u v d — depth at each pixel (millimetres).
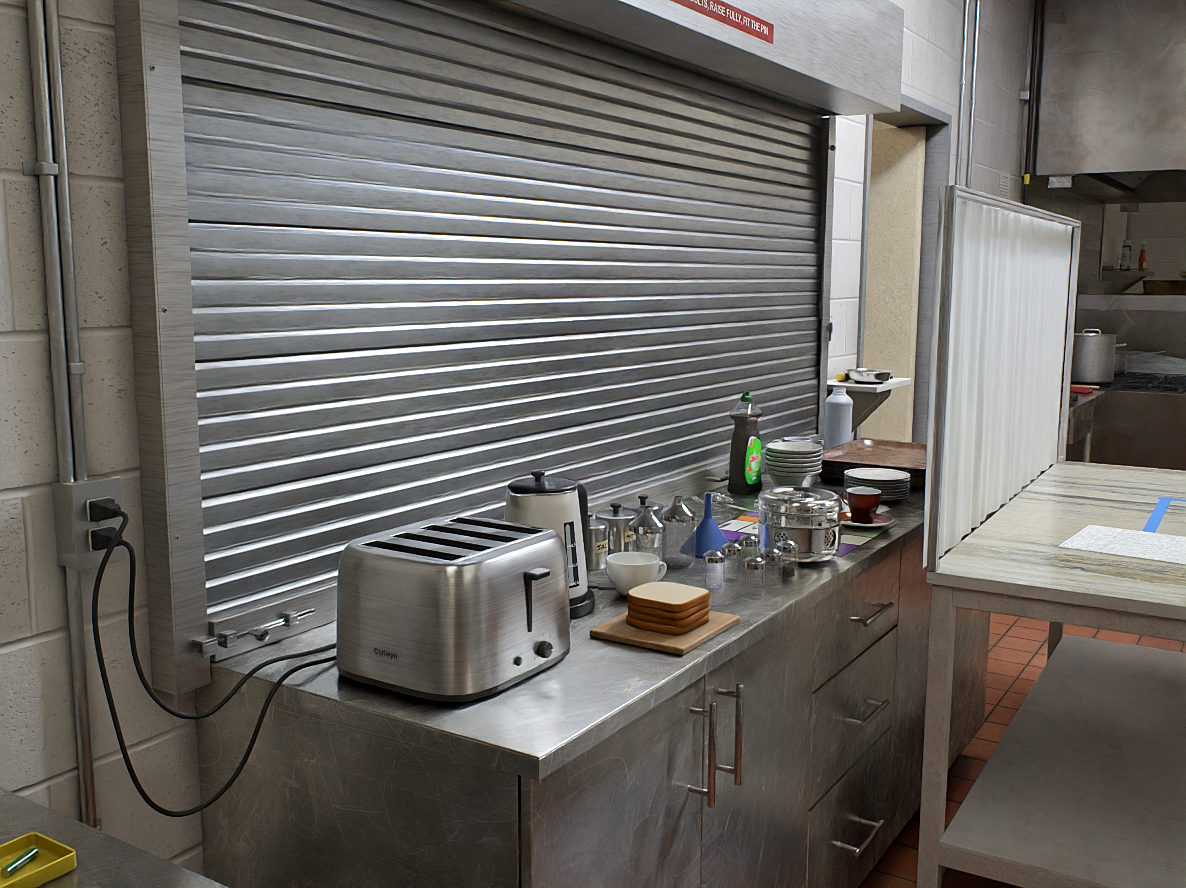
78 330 1477
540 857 1400
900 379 3861
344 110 1834
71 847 1203
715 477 3022
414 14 1963
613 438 2592
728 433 3099
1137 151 5633
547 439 2360
